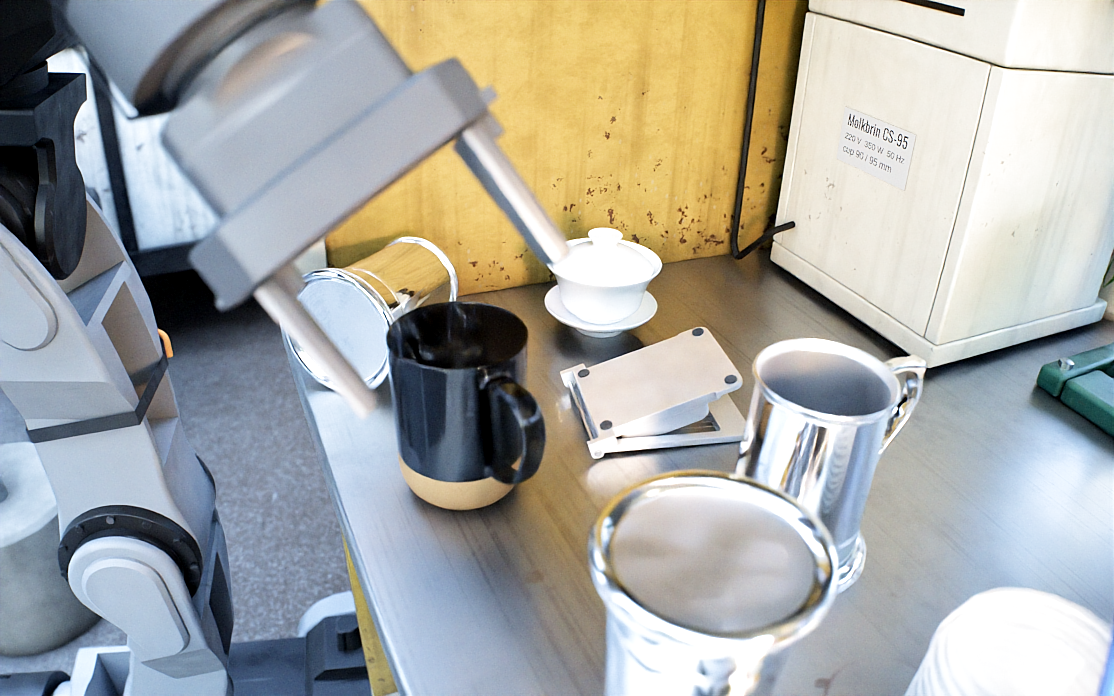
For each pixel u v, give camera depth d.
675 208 0.834
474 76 0.677
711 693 0.315
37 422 0.649
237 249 0.262
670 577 0.318
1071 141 0.623
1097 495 0.556
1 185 0.548
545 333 0.727
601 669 0.423
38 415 0.643
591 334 0.723
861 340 0.742
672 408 0.574
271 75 0.260
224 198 0.261
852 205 0.736
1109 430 0.619
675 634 0.288
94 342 0.608
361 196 0.271
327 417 0.606
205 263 0.269
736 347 0.721
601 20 0.697
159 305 2.504
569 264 0.692
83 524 0.699
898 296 0.706
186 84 0.261
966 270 0.643
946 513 0.538
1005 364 0.717
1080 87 0.595
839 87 0.716
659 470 0.570
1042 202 0.645
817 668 0.426
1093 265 0.731
